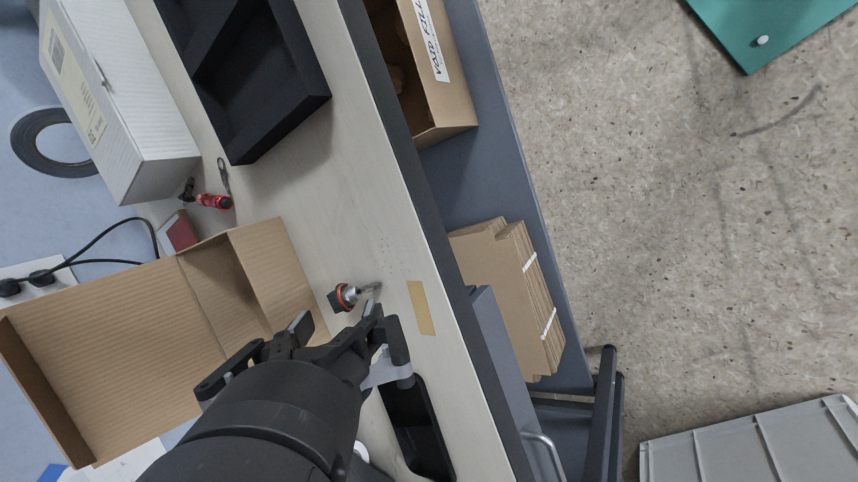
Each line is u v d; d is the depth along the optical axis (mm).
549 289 942
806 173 748
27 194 562
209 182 448
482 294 396
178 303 439
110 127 397
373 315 250
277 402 134
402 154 271
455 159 962
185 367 444
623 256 1015
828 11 649
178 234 539
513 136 850
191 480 96
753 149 781
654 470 1070
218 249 478
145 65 407
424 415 349
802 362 867
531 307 811
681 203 891
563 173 1027
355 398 172
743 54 729
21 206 555
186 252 443
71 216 599
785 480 789
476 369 298
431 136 795
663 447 1110
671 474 1016
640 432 1184
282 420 127
